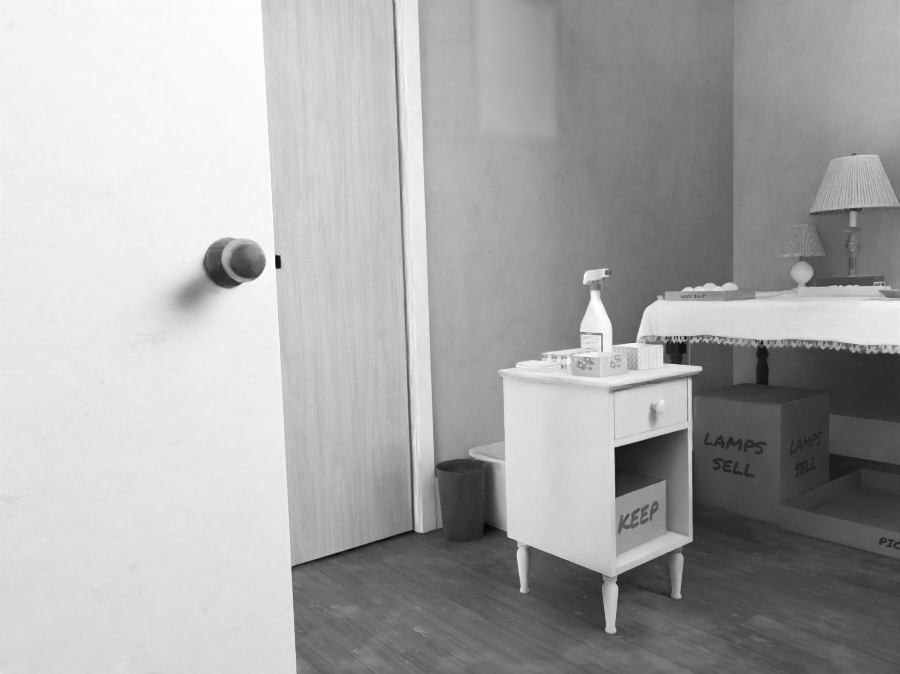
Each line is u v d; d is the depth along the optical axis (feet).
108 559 2.647
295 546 7.210
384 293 7.754
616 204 10.122
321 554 7.403
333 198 7.308
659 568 6.940
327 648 5.617
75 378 2.552
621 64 10.053
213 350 2.845
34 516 2.496
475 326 8.545
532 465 6.150
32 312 2.463
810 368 11.269
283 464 3.049
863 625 5.719
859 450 10.737
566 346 9.588
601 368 5.602
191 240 2.774
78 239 2.537
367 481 7.722
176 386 2.765
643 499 6.037
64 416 2.537
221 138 2.826
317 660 5.443
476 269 8.516
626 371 5.865
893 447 10.366
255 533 2.988
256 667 3.019
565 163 9.416
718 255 11.863
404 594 6.542
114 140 2.593
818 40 10.803
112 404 2.630
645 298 10.650
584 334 6.737
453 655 5.449
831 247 10.878
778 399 8.200
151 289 2.693
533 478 6.153
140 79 2.637
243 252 2.682
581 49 9.514
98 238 2.576
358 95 7.442
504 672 5.191
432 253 8.088
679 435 6.196
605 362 5.638
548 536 6.061
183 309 2.767
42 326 2.483
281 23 6.871
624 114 10.145
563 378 5.694
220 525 2.896
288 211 7.000
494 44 8.539
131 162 2.631
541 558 7.279
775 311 7.522
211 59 2.788
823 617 5.868
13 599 2.470
